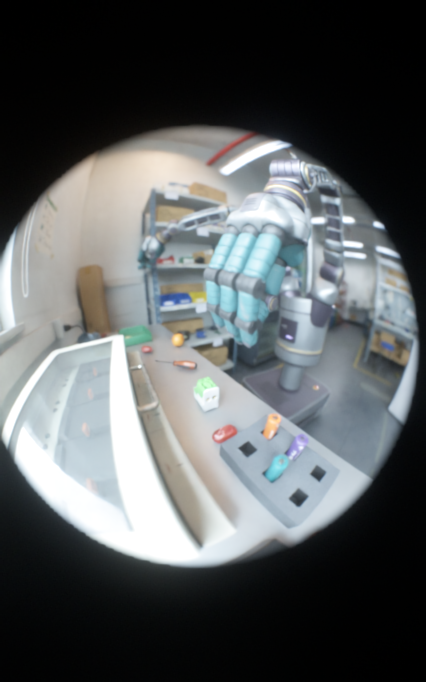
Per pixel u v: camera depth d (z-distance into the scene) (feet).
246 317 0.636
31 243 0.784
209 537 0.211
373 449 1.649
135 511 0.185
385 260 5.996
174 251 4.827
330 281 1.941
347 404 3.495
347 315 13.988
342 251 1.472
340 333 10.420
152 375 1.401
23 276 0.795
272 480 0.433
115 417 0.445
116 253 3.929
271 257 0.509
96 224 3.215
